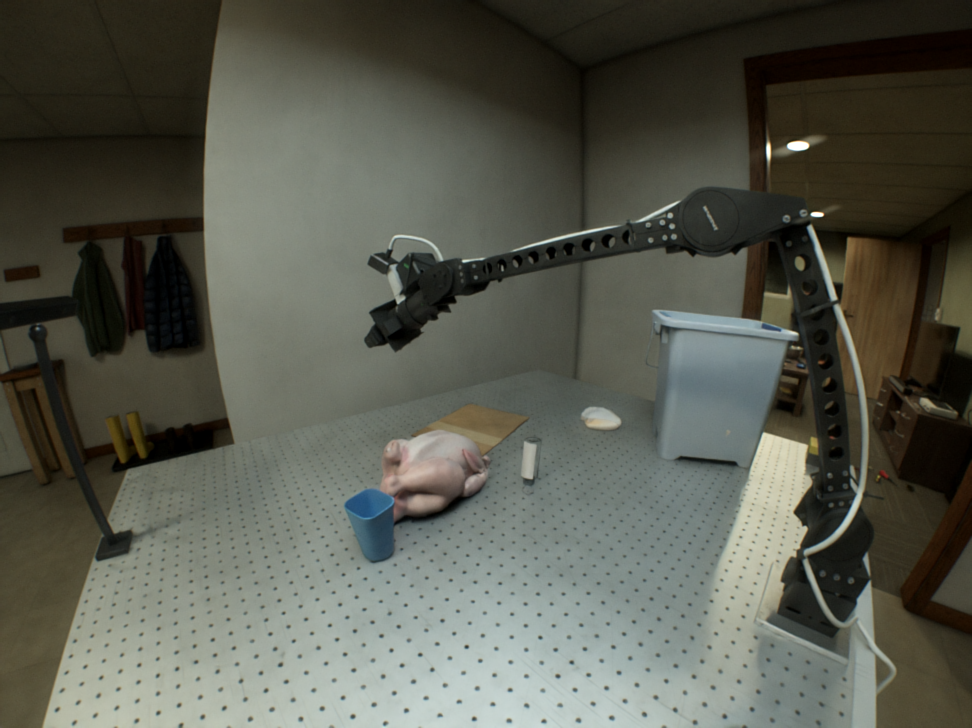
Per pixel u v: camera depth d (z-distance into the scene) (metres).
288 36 0.645
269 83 0.665
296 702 0.245
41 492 1.168
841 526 0.244
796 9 0.686
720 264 1.223
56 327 1.373
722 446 0.711
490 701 0.274
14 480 1.175
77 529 1.027
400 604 0.397
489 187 1.247
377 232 1.004
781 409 2.867
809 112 1.310
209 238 0.689
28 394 1.227
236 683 0.246
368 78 0.836
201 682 0.234
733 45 0.910
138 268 1.673
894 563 0.925
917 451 1.399
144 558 0.373
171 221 1.785
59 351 1.408
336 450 0.800
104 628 0.245
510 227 1.363
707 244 0.308
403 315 0.612
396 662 0.313
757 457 0.745
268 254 0.804
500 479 0.710
